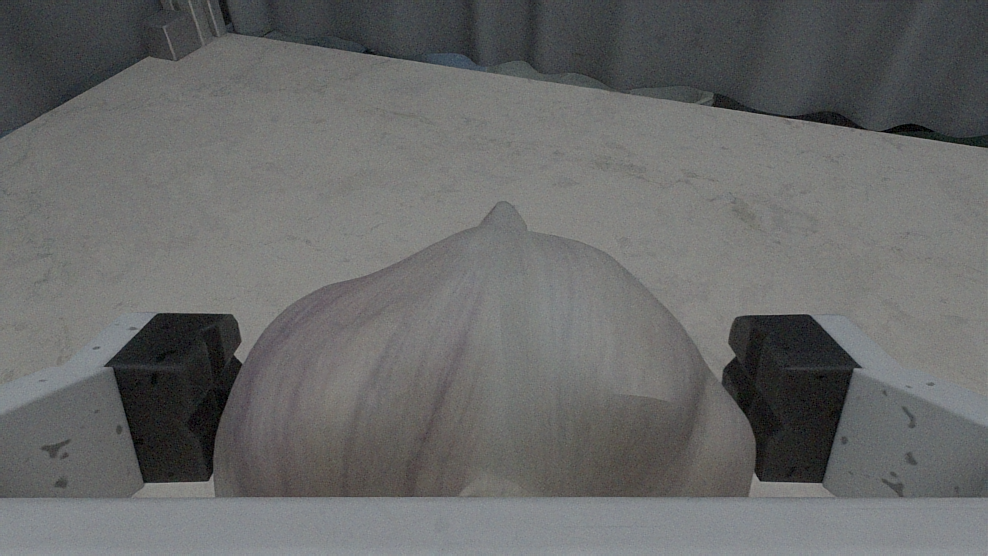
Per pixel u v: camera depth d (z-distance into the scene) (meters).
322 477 0.068
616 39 0.572
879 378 0.076
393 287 0.079
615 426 0.070
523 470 0.074
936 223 0.446
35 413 0.071
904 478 0.076
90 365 0.078
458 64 2.099
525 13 0.617
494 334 0.075
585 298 0.075
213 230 0.459
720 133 0.540
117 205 0.484
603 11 0.572
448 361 0.072
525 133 0.547
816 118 2.199
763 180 0.489
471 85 0.614
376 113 0.578
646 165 0.507
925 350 0.364
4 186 0.506
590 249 0.083
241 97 0.607
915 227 0.444
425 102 0.591
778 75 0.541
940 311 0.386
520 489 0.074
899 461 0.076
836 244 0.433
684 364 0.073
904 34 0.487
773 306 0.392
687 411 0.071
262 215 0.471
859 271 0.413
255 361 0.074
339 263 0.430
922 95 0.528
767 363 0.084
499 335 0.075
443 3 0.635
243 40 0.704
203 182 0.504
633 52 0.576
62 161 0.531
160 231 0.460
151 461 0.084
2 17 0.546
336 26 0.695
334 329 0.073
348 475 0.067
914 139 0.526
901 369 0.079
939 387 0.074
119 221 0.469
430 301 0.076
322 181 0.501
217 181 0.504
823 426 0.083
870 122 0.535
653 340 0.073
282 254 0.438
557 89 0.604
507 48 0.640
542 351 0.072
